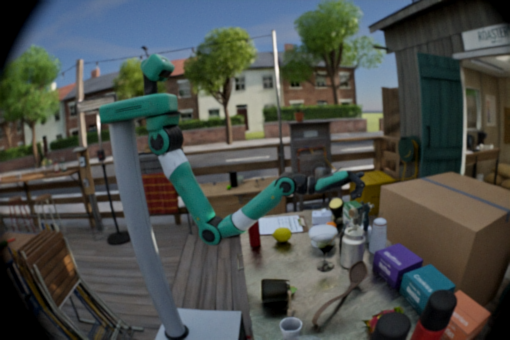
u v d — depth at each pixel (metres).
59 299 0.952
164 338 1.122
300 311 0.719
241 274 2.291
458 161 2.063
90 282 1.960
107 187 2.859
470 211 1.071
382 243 0.979
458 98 1.932
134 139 0.961
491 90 3.300
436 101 1.957
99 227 3.216
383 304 0.679
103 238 2.996
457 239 0.986
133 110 0.839
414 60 2.606
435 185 1.591
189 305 1.822
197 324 1.273
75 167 3.111
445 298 0.347
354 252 0.899
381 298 0.711
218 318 1.337
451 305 0.323
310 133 3.505
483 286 1.036
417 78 2.629
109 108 0.836
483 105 3.315
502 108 3.323
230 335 1.191
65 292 1.039
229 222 0.928
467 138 3.111
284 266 0.998
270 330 0.643
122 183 0.939
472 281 0.962
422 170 2.099
